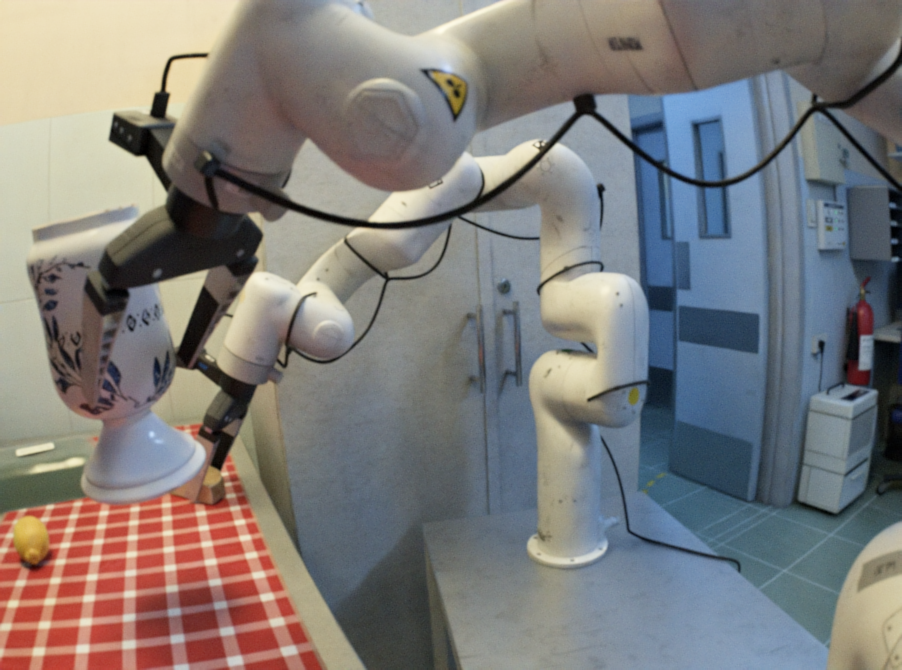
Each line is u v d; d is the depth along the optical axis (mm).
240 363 728
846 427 2089
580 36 295
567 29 299
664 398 4200
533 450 1134
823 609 1542
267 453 1121
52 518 673
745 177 337
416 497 1034
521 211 1066
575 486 810
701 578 731
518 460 1121
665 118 2723
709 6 206
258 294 713
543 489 837
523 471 1129
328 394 946
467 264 1030
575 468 806
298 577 572
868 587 226
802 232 2183
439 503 1056
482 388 1019
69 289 371
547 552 844
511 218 1059
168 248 321
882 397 2838
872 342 2352
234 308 1266
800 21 201
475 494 1087
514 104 345
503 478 1111
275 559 611
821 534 2040
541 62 323
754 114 2230
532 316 1099
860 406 2101
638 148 335
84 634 426
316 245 912
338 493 970
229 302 439
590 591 745
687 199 2690
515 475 1122
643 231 4187
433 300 1009
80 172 1074
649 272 4209
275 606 513
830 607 1540
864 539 1900
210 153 281
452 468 1060
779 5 198
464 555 883
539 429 832
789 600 1654
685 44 222
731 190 2421
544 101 342
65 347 384
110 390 398
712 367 2672
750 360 2444
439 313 1016
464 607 736
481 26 323
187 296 1216
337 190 917
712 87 248
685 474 2893
